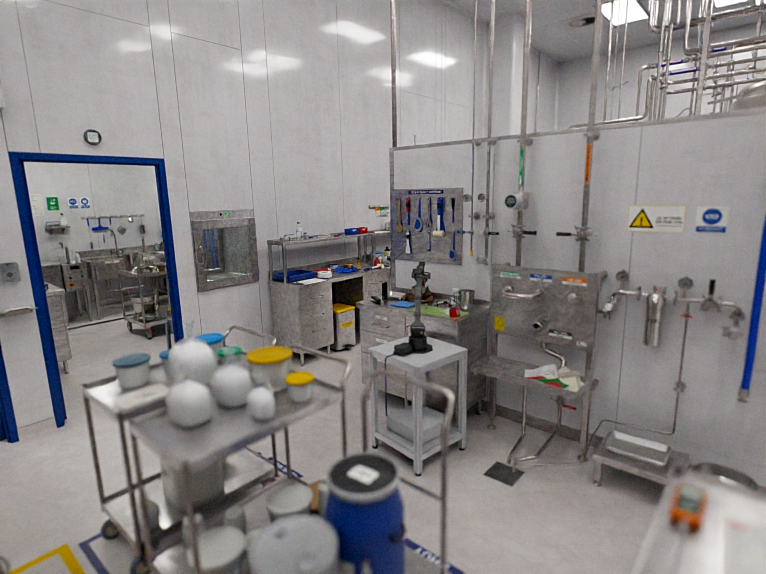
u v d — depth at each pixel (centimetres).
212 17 421.7
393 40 380.7
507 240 339.0
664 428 289.6
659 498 267.1
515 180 327.5
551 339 305.9
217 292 457.1
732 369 261.2
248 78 456.5
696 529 117.1
